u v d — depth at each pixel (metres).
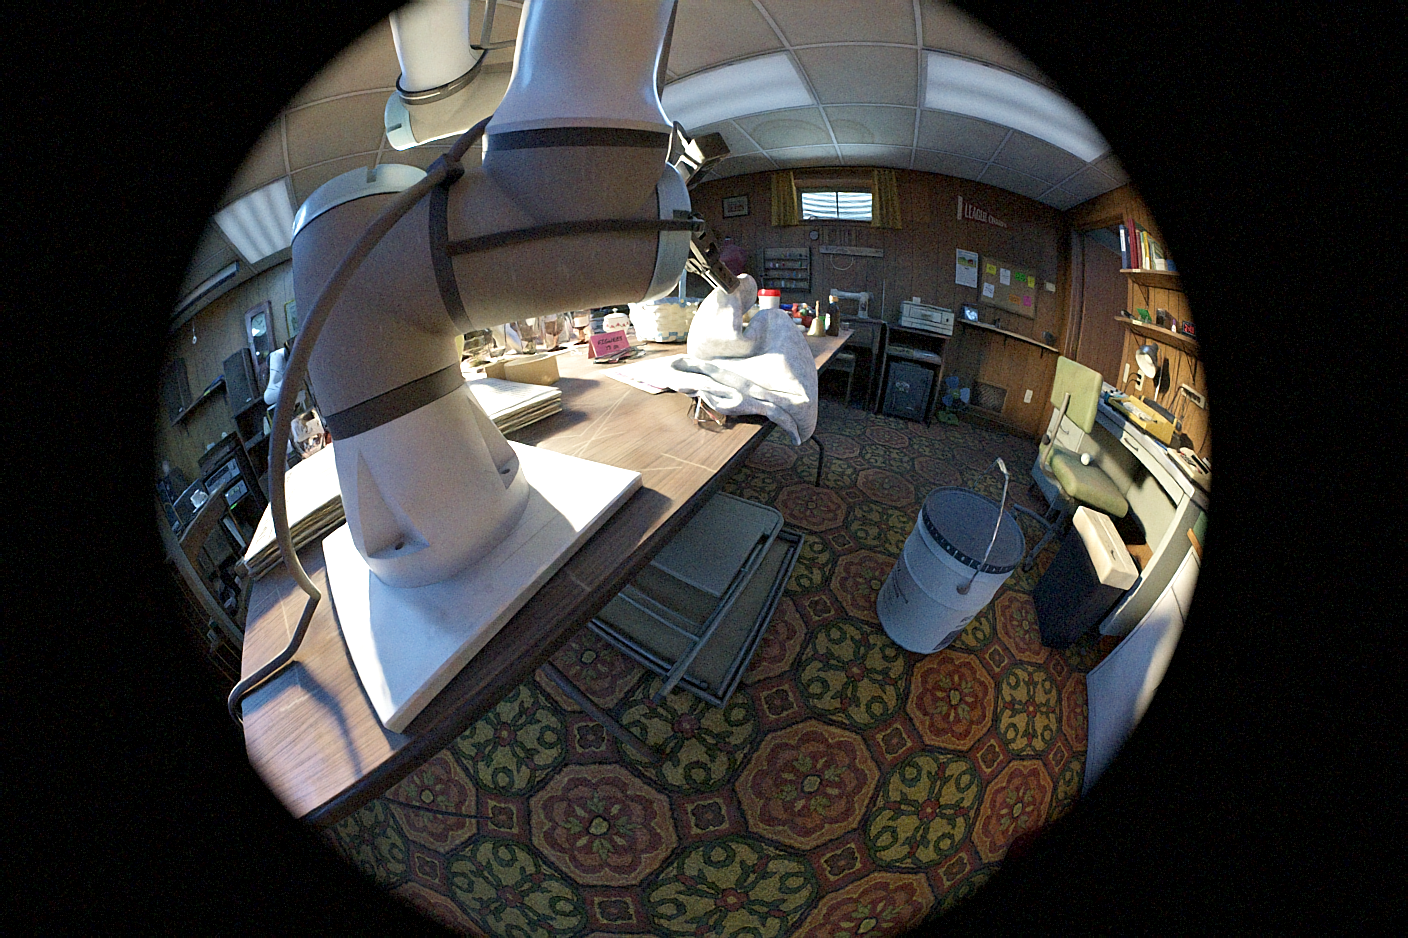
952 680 0.500
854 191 1.850
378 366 0.087
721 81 0.798
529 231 0.091
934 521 0.580
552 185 0.081
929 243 1.604
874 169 1.478
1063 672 0.283
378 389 0.090
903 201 1.544
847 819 0.281
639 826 0.332
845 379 2.622
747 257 2.600
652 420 0.309
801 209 2.218
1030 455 1.438
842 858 0.189
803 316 0.986
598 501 0.176
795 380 0.299
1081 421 0.442
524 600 0.120
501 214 0.085
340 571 0.109
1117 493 0.335
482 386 0.434
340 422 0.083
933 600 0.550
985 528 0.521
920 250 1.684
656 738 0.537
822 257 2.217
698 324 0.356
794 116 1.077
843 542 1.071
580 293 0.131
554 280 0.116
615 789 0.414
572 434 0.291
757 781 0.421
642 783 0.432
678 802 0.389
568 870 0.201
